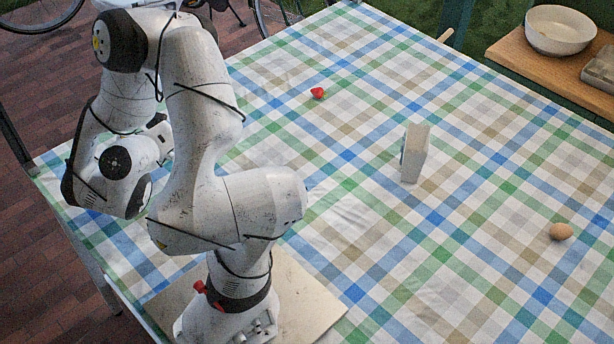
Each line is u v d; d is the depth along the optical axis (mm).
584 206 1294
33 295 1998
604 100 1542
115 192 1057
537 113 1529
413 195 1304
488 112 1526
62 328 1912
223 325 950
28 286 2024
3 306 1963
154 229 758
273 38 1754
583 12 1824
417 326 1068
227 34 3231
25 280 2041
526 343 1048
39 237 2180
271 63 1659
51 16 3327
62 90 2830
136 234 1203
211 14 3118
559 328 1071
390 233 1224
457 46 2398
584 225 1254
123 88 939
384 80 1615
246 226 781
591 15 1809
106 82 945
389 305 1098
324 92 1524
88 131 1015
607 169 1383
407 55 1708
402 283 1135
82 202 1085
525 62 1661
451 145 1429
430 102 1550
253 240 816
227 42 3173
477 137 1453
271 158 1378
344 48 1726
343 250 1189
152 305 1067
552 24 1774
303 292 1096
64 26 3252
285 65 1654
